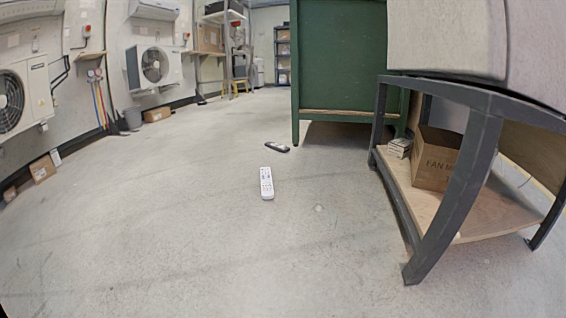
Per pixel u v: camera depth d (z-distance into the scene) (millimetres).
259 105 2414
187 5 2275
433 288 278
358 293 313
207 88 3421
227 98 3336
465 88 191
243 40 4521
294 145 1077
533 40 98
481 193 392
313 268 385
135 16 1432
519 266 203
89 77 998
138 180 718
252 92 3989
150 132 1477
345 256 411
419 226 337
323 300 308
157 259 367
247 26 4612
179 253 400
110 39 1220
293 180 749
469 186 191
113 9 1101
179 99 2641
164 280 316
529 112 125
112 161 901
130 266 322
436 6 247
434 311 227
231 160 924
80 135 1097
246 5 4335
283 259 412
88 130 1182
